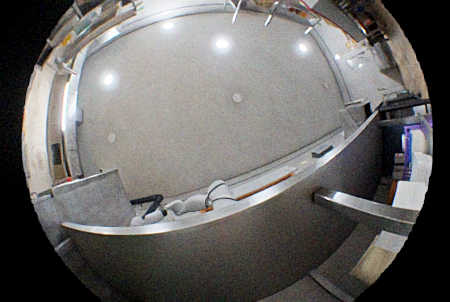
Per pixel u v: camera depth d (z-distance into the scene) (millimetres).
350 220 369
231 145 2761
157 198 1907
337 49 3016
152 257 196
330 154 339
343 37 2391
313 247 302
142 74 2412
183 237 222
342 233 355
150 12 1951
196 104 2655
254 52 3028
